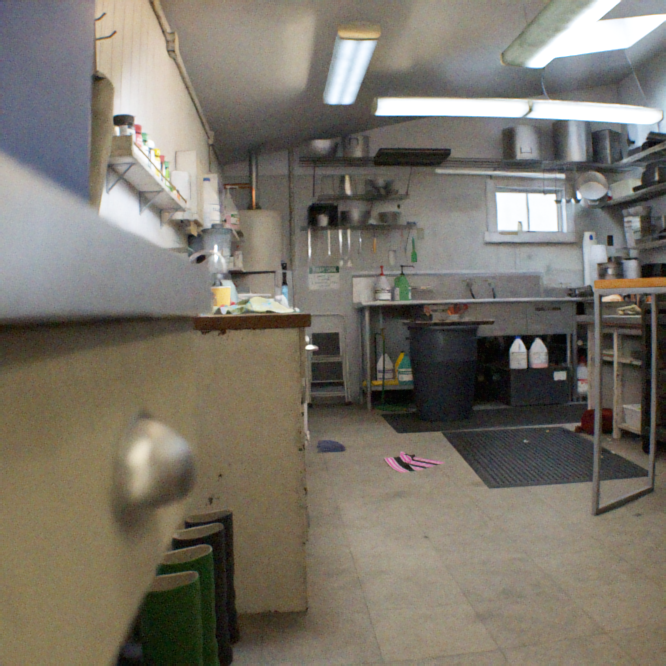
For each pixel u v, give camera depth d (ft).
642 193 18.800
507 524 8.461
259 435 6.025
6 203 0.429
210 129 16.030
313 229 19.470
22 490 0.549
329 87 13.528
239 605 6.070
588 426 14.011
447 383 16.493
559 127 19.863
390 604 6.220
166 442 0.984
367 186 20.582
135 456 0.918
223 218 15.519
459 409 16.636
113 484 0.867
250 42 11.302
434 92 17.796
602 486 9.919
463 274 20.843
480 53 15.062
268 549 6.069
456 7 11.805
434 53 14.379
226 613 5.065
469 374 16.681
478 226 20.878
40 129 1.312
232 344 5.978
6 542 0.502
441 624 5.720
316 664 5.083
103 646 0.744
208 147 15.745
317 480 11.229
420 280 20.708
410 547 7.815
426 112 16.057
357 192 20.567
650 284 7.718
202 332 5.955
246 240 18.541
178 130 10.960
